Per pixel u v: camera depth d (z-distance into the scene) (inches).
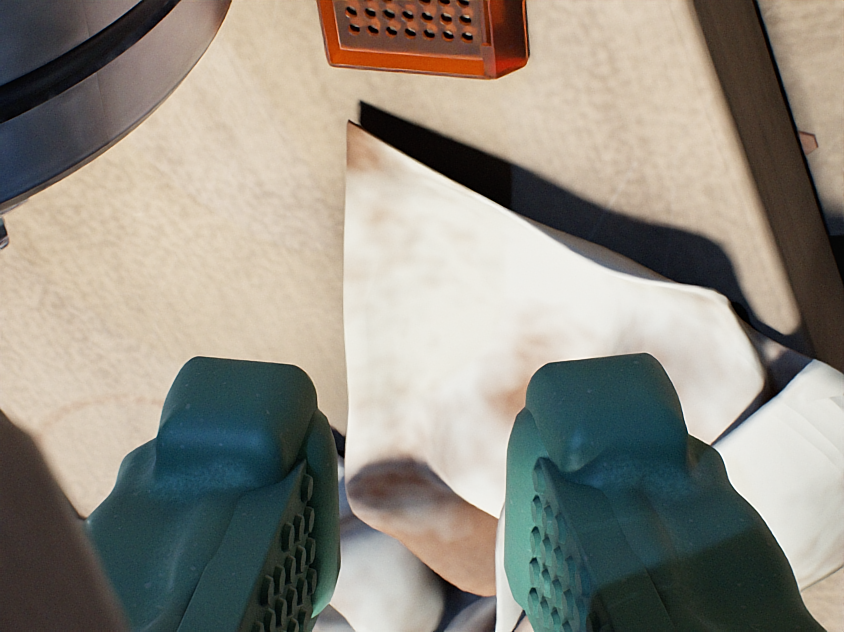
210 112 14.46
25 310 17.05
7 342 17.50
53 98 8.85
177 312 16.38
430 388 15.60
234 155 14.72
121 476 7.01
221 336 16.43
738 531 6.57
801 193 14.55
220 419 6.74
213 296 16.06
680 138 13.16
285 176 14.70
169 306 16.35
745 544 6.50
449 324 15.21
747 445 13.92
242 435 6.71
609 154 13.47
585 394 6.82
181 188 15.20
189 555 6.37
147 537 6.55
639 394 6.82
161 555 6.45
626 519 6.54
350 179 14.06
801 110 14.54
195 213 15.36
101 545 6.52
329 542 7.23
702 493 6.80
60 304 16.83
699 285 14.13
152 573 6.38
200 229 15.49
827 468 14.22
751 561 6.43
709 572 6.38
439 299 15.02
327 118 14.10
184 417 6.76
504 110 13.49
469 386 15.35
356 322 15.05
